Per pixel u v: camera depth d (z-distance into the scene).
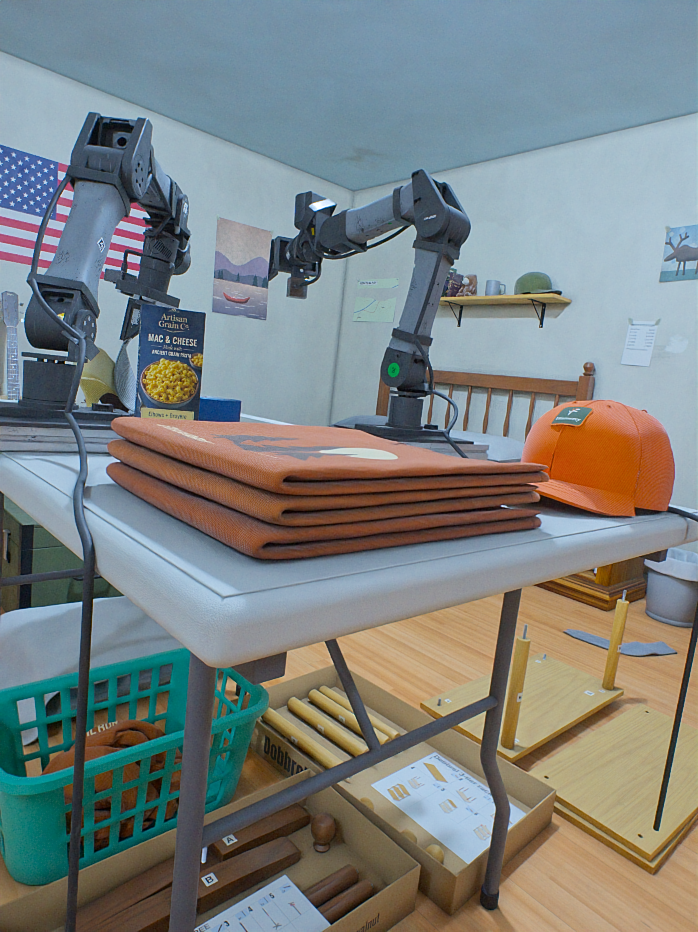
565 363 3.277
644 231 2.964
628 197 3.019
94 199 0.820
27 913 0.873
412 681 1.803
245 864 1.024
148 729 1.225
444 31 2.370
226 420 1.228
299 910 0.945
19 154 3.060
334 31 2.453
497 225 3.584
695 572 2.452
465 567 0.457
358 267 4.475
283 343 4.322
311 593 0.359
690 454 2.823
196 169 3.680
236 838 1.074
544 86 2.698
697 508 2.803
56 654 1.451
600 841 1.221
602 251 3.120
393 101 2.993
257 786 1.273
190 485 0.447
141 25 2.568
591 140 3.156
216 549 0.406
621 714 1.680
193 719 0.559
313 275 1.366
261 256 4.081
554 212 3.314
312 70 2.783
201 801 0.576
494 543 0.509
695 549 2.812
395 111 3.099
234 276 3.973
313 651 1.928
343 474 0.407
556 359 3.316
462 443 1.096
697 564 2.459
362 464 0.428
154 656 1.325
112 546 0.415
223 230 3.866
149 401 1.023
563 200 3.275
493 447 2.981
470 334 3.737
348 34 2.463
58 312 0.747
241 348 4.103
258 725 1.376
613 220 3.076
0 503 1.144
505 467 0.530
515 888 1.082
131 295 1.123
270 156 3.959
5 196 3.052
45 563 1.815
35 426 0.683
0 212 3.050
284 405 4.423
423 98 2.930
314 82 2.892
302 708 1.531
